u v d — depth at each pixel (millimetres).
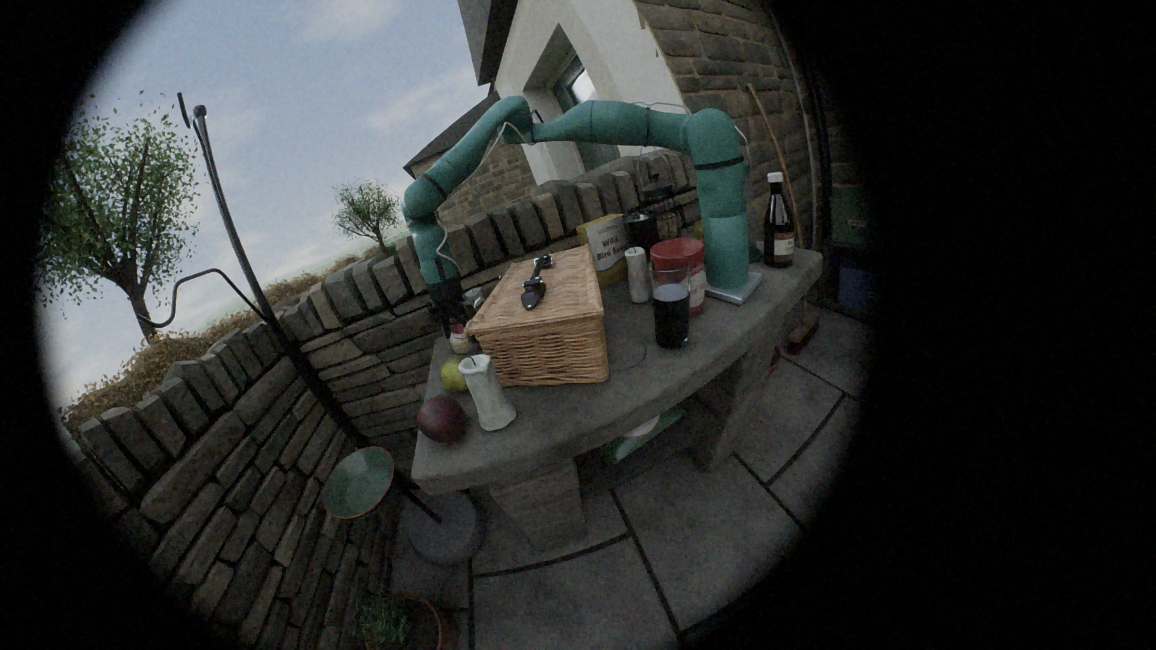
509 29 1321
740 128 504
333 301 728
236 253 410
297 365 487
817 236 574
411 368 799
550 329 315
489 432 323
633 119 318
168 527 155
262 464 451
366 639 246
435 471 288
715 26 362
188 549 161
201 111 309
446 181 440
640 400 255
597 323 284
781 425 378
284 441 562
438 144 3916
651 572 314
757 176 556
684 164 590
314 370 835
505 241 691
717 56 417
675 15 388
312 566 371
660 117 302
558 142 1807
